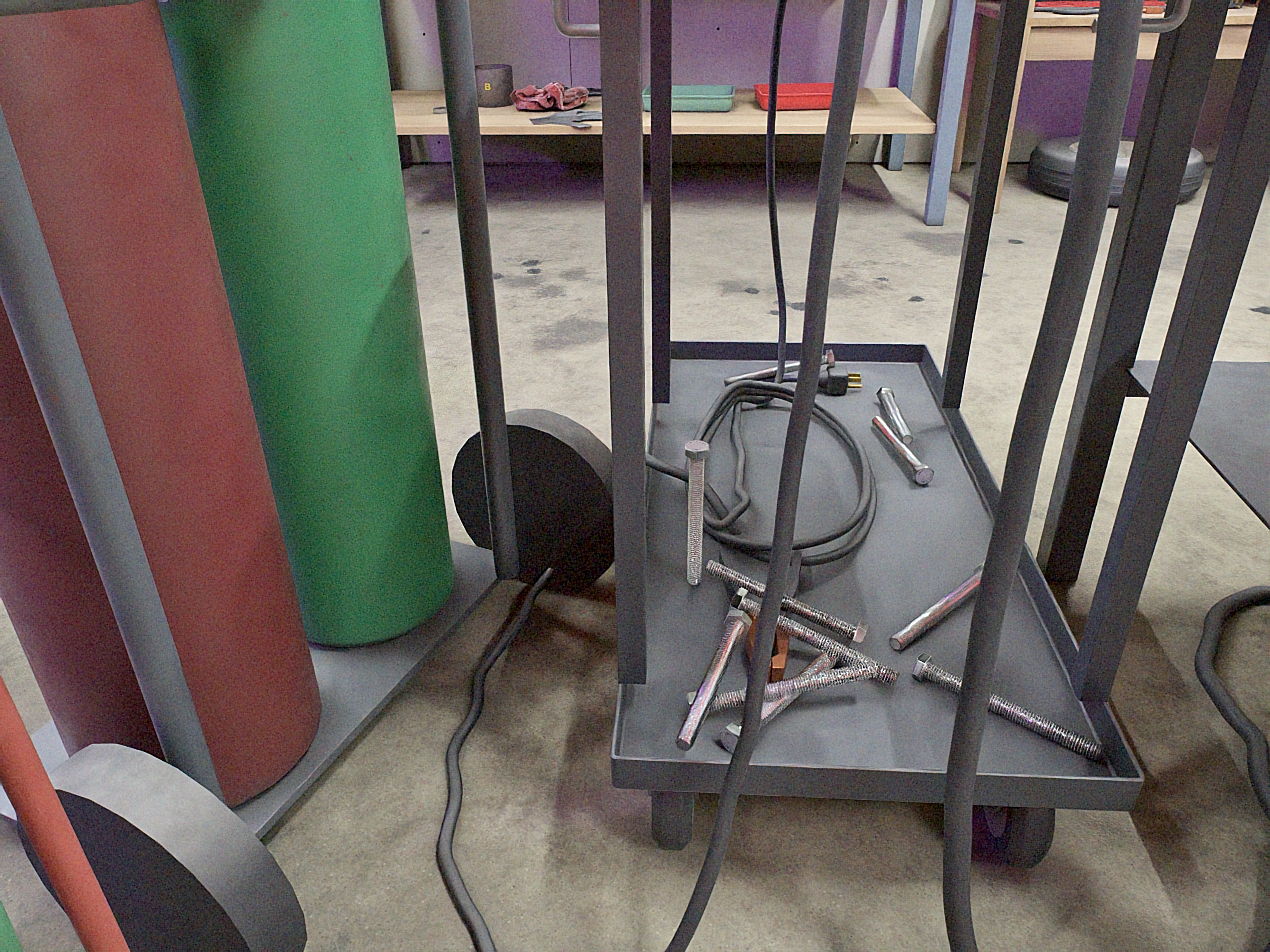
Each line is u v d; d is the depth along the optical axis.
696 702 0.671
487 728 0.877
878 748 0.672
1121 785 0.612
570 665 0.949
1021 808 0.692
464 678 0.935
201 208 0.608
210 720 0.698
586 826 0.781
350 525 0.840
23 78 0.485
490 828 0.781
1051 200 2.432
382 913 0.716
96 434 0.519
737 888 0.729
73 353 0.498
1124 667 0.934
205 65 0.652
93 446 0.519
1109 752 0.658
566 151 2.841
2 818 0.755
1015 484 0.474
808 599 0.818
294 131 0.681
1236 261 0.513
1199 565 1.077
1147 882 0.728
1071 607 1.016
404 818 0.791
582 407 1.448
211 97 0.662
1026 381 0.457
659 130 0.942
